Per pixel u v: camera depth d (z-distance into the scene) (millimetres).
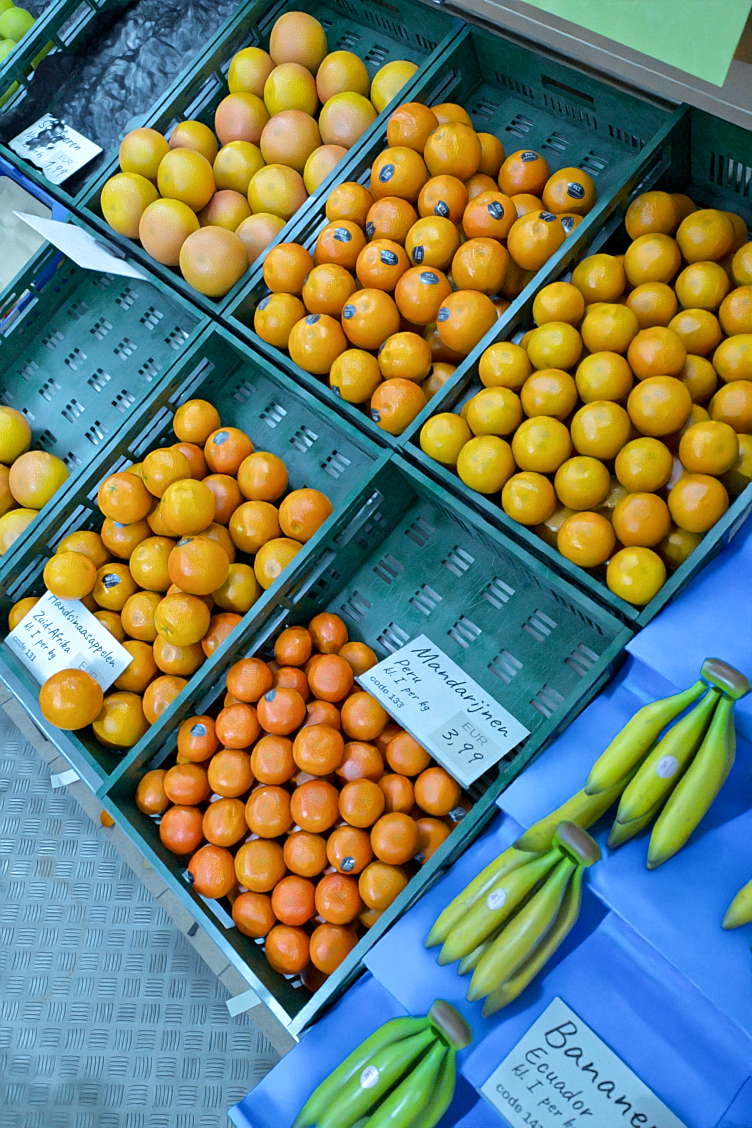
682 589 1051
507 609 1194
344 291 1265
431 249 1232
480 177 1313
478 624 1201
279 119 1437
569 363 1108
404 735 1112
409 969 965
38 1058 1594
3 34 1774
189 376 1415
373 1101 898
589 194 1262
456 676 1180
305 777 1124
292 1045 1616
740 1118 889
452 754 1095
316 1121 946
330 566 1215
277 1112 964
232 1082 1579
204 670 1149
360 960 1007
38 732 1974
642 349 1057
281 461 1320
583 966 971
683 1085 905
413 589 1244
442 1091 903
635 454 1018
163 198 1435
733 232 1130
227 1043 1616
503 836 1051
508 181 1307
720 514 993
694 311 1108
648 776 897
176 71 1678
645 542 1014
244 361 1439
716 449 996
